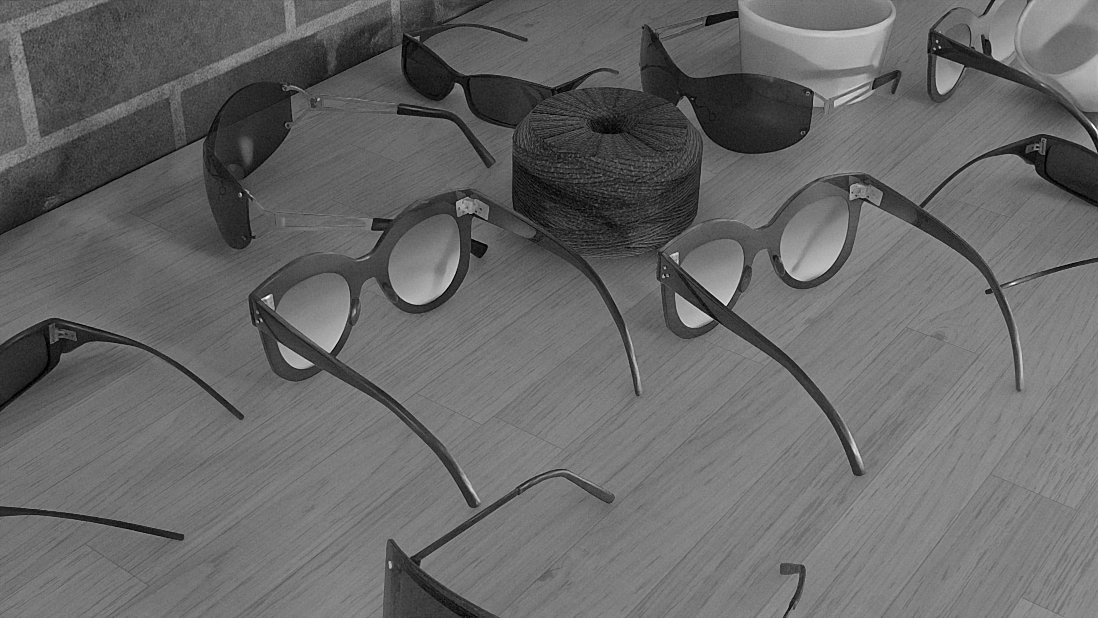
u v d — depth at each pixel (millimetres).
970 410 719
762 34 985
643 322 778
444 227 770
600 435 698
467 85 971
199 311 780
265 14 961
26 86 827
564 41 1088
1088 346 767
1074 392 733
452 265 784
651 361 749
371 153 934
